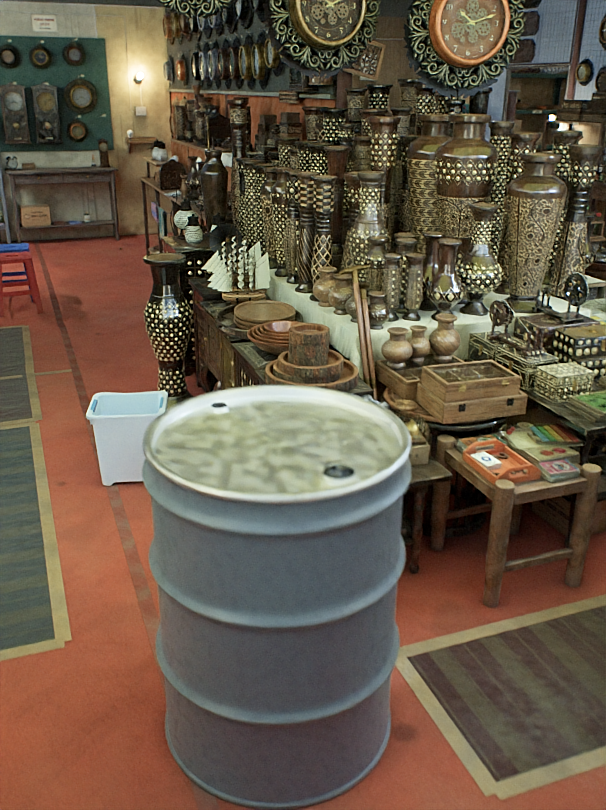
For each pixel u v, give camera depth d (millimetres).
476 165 3296
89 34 8122
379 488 1658
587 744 2065
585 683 2277
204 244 4538
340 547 1638
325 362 2941
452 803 1893
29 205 8402
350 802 1893
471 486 2959
